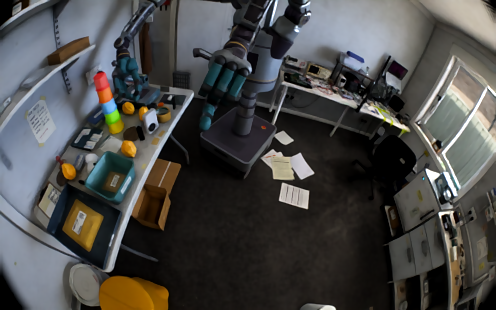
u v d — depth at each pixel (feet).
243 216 4.547
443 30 2.895
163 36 5.902
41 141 1.352
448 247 1.808
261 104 8.205
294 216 4.818
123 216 1.707
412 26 3.972
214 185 5.013
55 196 1.396
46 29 0.737
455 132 3.417
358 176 6.011
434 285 1.860
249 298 3.065
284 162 6.132
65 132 1.964
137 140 2.548
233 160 4.781
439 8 1.956
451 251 1.672
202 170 5.270
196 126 6.514
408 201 4.118
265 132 5.636
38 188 1.266
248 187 5.208
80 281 1.578
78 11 1.219
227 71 1.430
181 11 4.842
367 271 3.735
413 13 3.501
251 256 3.828
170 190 4.497
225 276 3.360
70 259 1.872
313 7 4.764
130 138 2.482
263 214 4.699
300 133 7.523
